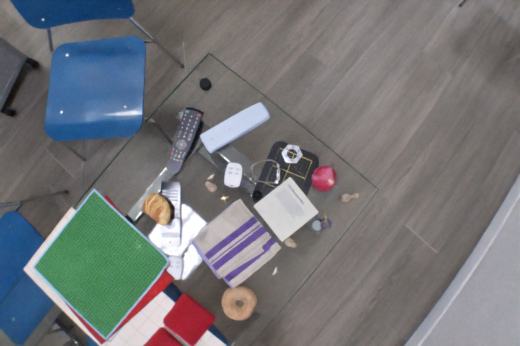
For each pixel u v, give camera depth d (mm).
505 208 1582
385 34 1744
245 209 892
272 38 1736
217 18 1749
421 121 1687
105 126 1221
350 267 1602
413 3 1771
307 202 897
